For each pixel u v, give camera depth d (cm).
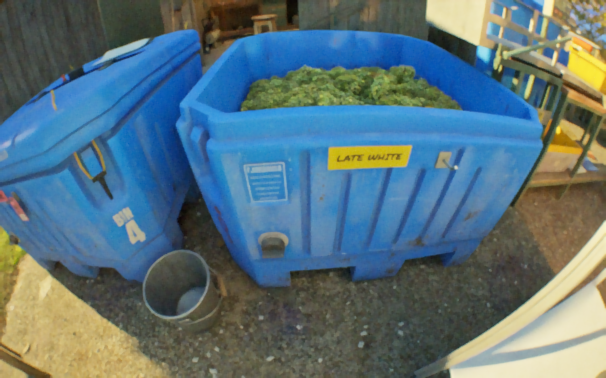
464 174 55.9
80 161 55.1
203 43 464.6
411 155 51.4
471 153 51.1
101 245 71.8
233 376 70.8
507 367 44.7
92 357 67.8
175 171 101.9
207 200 74.1
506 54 59.8
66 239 70.2
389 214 65.1
